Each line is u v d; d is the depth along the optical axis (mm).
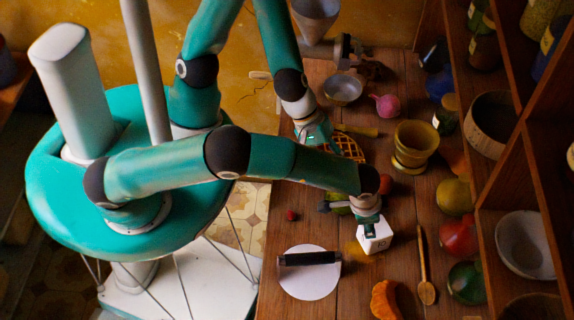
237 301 1986
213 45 1324
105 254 1298
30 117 2273
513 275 998
